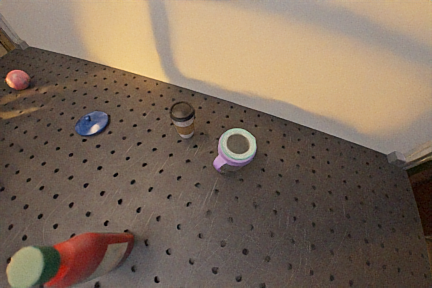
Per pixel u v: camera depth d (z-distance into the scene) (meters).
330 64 0.346
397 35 0.253
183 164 0.399
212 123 0.487
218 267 0.287
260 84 0.455
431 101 0.315
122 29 0.439
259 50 0.376
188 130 0.404
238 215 0.346
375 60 0.303
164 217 0.325
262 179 0.402
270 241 0.323
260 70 0.419
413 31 0.236
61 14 0.445
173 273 0.273
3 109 0.421
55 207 0.303
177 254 0.291
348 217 0.373
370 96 0.370
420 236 0.353
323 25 0.290
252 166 0.420
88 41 0.516
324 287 0.282
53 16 0.459
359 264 0.309
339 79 0.366
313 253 0.317
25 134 0.385
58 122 0.421
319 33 0.304
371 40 0.278
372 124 0.432
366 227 0.358
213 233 0.320
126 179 0.359
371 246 0.333
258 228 0.335
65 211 0.302
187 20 0.367
